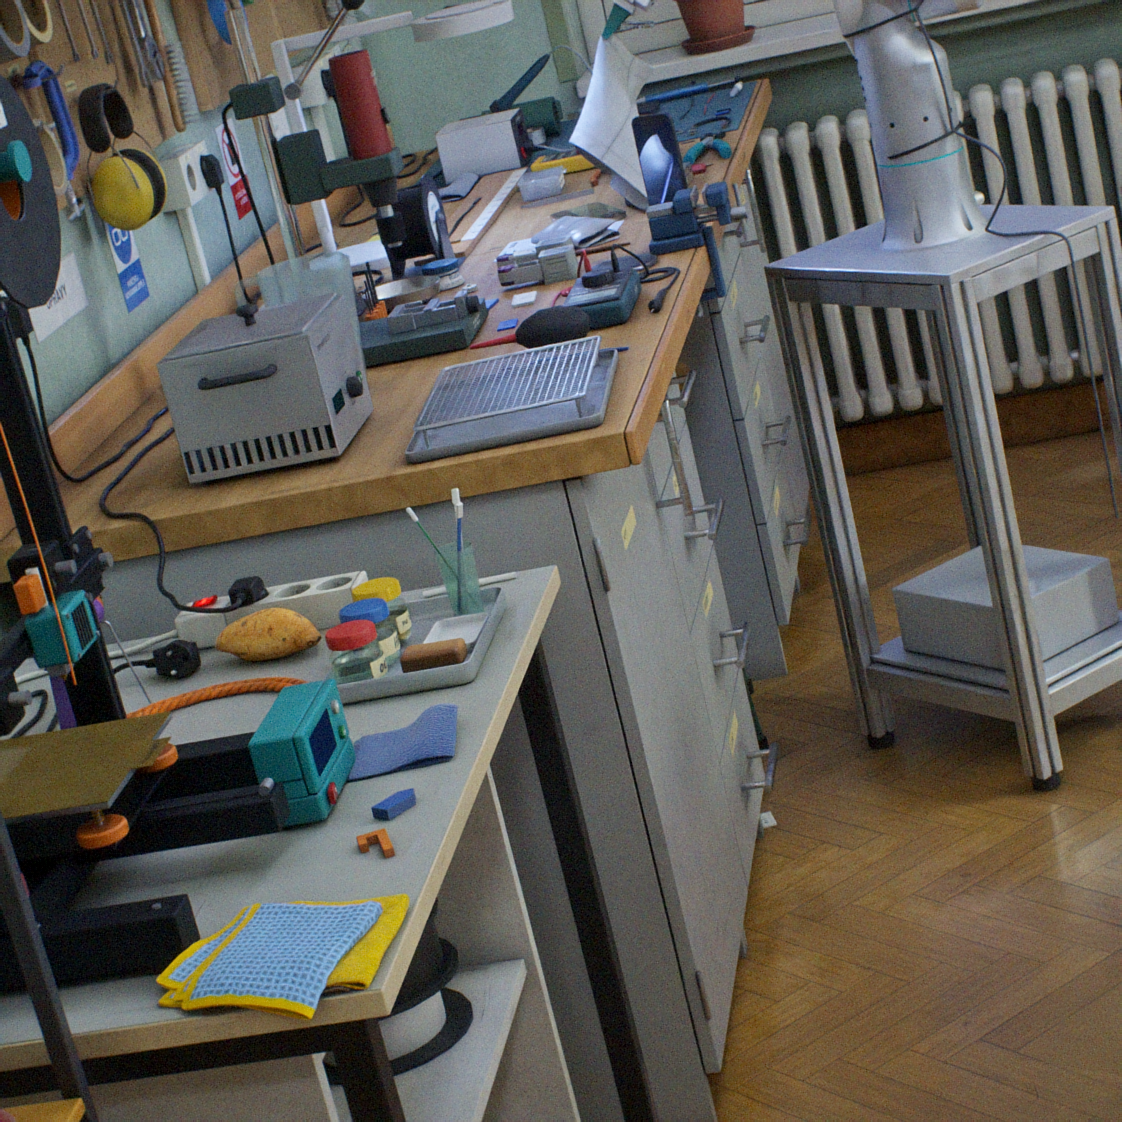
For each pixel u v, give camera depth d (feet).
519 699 9.302
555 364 10.111
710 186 12.203
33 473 7.624
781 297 12.882
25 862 7.121
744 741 12.340
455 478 9.519
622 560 10.041
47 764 7.380
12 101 7.249
